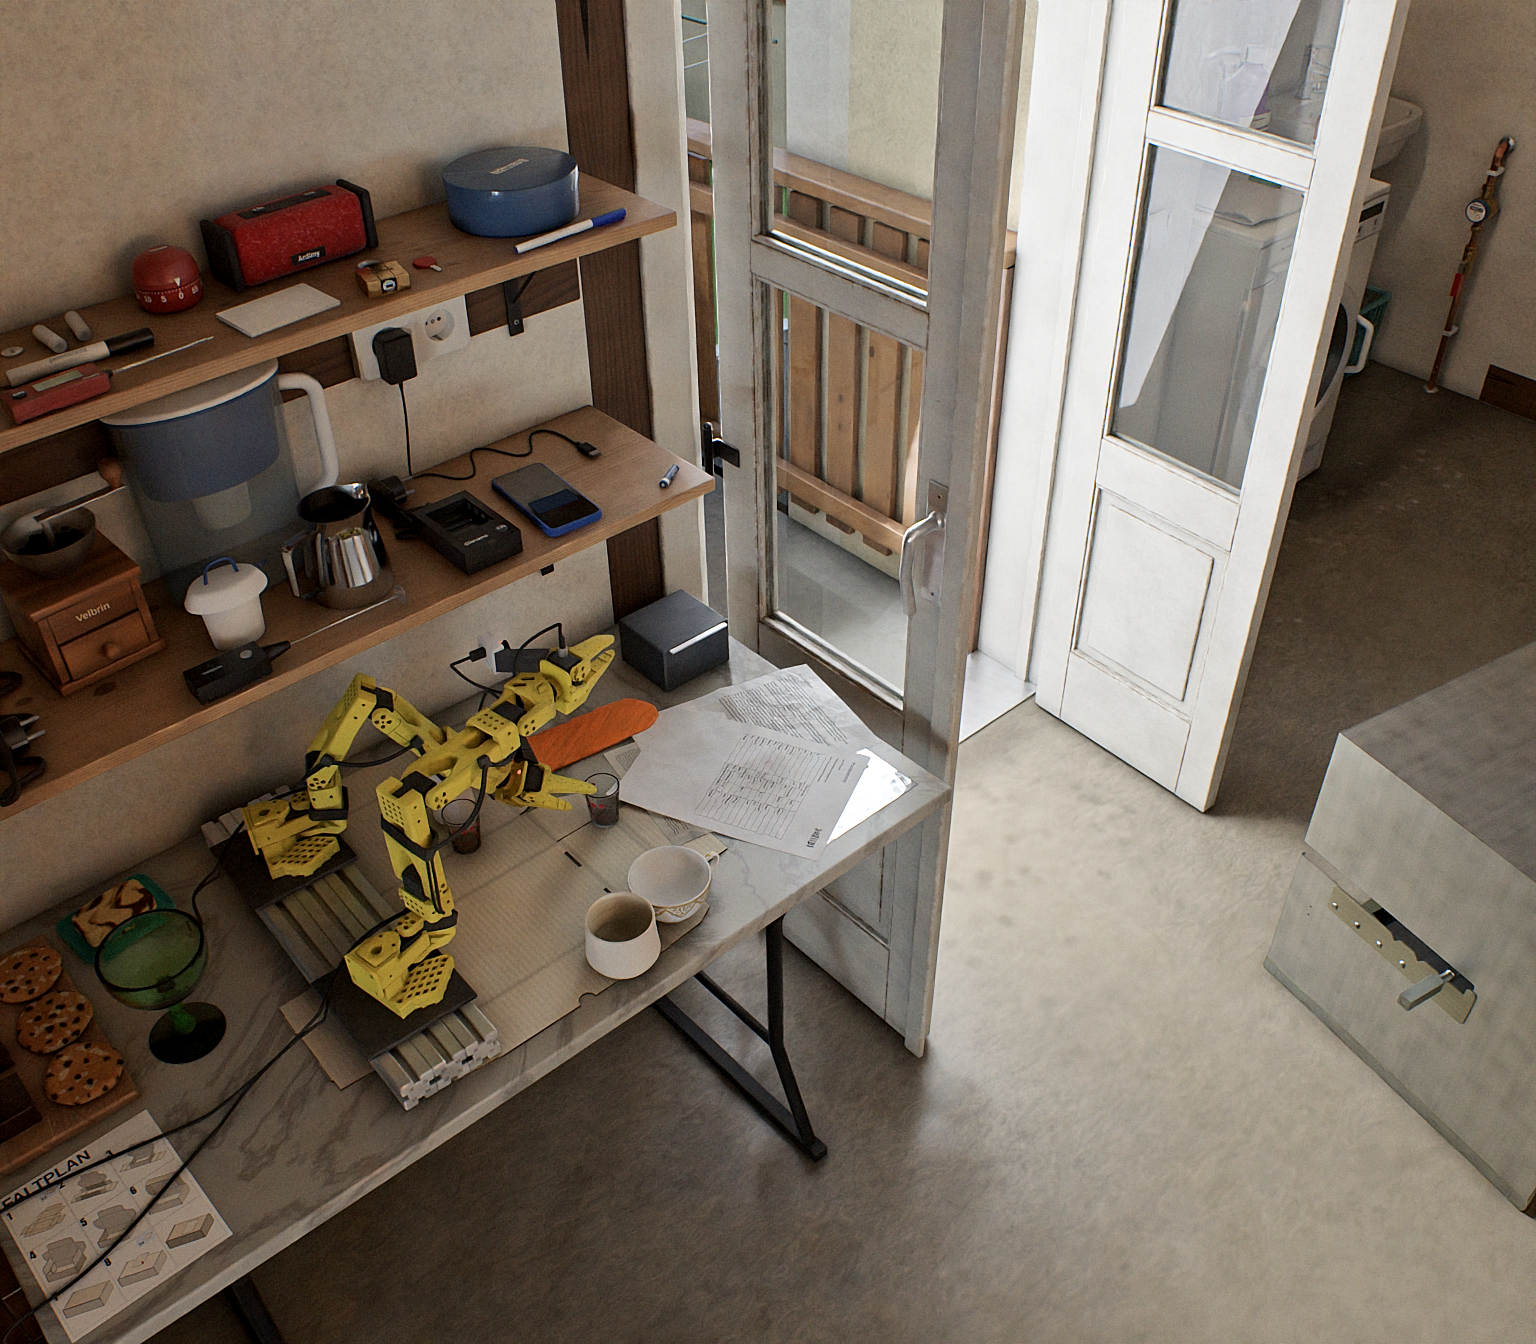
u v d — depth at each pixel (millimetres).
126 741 1362
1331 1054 2417
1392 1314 2042
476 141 1604
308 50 1421
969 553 1759
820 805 1832
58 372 1263
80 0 1253
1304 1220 2169
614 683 2035
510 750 1508
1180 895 2717
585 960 1627
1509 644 3344
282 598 1552
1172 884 2741
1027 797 2939
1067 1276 2103
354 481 1712
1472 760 2157
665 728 1953
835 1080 2390
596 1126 2319
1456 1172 2228
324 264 1463
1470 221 4118
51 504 1462
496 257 1470
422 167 1573
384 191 1556
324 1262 2122
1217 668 2688
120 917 1647
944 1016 2495
